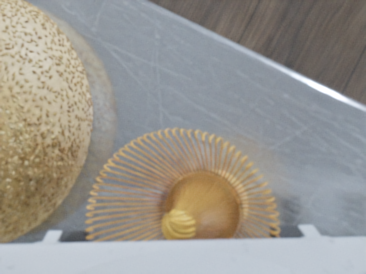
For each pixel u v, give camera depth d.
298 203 0.325
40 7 0.376
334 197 0.321
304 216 0.323
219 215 0.276
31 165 0.308
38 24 0.333
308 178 0.325
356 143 0.322
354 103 0.326
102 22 0.365
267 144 0.333
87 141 0.335
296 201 0.325
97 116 0.358
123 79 0.357
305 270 0.181
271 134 0.333
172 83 0.350
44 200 0.319
